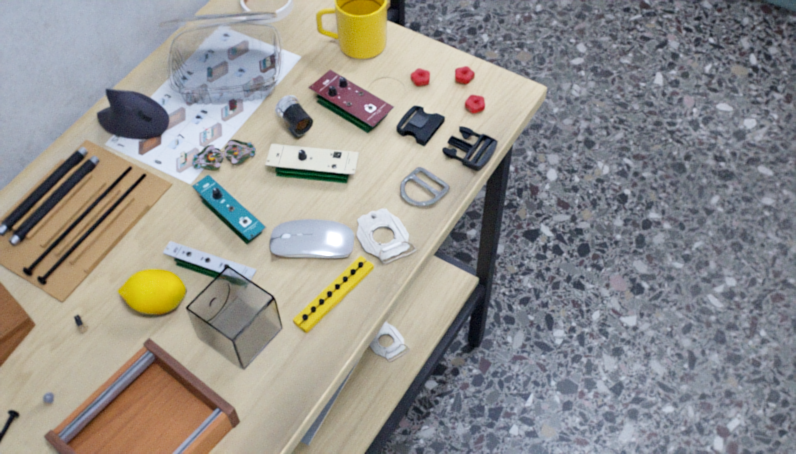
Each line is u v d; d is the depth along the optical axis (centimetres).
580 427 195.0
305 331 110.9
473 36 268.4
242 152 127.8
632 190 233.8
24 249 118.3
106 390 102.8
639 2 277.9
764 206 230.7
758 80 257.9
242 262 117.5
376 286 115.3
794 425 194.8
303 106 134.0
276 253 116.6
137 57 140.9
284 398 106.2
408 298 179.6
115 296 114.5
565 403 198.4
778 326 209.6
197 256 115.0
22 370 108.2
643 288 216.0
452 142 128.7
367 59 139.9
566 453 191.5
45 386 107.0
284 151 125.4
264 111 133.4
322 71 138.3
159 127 128.8
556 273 218.6
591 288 216.1
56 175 123.9
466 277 182.5
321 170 123.4
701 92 254.9
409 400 168.5
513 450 192.0
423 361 171.4
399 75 137.8
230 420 101.9
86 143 129.3
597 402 198.5
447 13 274.5
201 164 126.5
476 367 203.7
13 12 114.5
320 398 106.1
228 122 132.0
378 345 172.7
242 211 119.2
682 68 260.6
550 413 197.0
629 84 256.6
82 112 135.2
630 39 267.8
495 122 132.0
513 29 270.3
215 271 115.2
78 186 123.7
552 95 253.9
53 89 127.4
